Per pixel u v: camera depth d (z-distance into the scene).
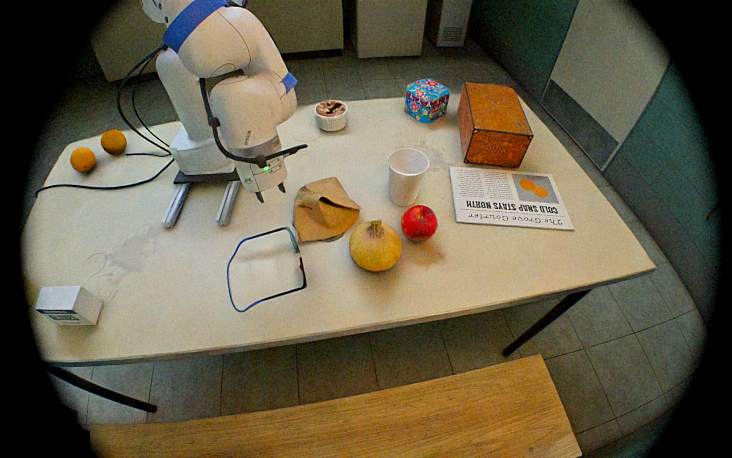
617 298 1.388
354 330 0.551
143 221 0.681
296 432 0.687
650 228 1.625
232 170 0.743
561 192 0.760
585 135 2.026
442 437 0.685
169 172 0.783
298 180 0.767
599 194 0.761
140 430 0.663
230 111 0.378
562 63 2.100
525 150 0.761
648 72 1.441
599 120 1.881
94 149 0.854
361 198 0.733
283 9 2.414
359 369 1.197
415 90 0.885
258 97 0.391
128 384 1.118
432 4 2.966
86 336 0.511
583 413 1.087
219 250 0.637
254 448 0.662
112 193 0.737
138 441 0.647
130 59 2.419
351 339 1.268
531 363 0.788
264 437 0.677
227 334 0.530
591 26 1.754
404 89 2.515
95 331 0.519
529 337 1.042
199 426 0.682
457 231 0.677
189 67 0.365
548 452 0.658
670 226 1.490
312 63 2.804
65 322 0.510
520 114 0.781
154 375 1.149
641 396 1.109
